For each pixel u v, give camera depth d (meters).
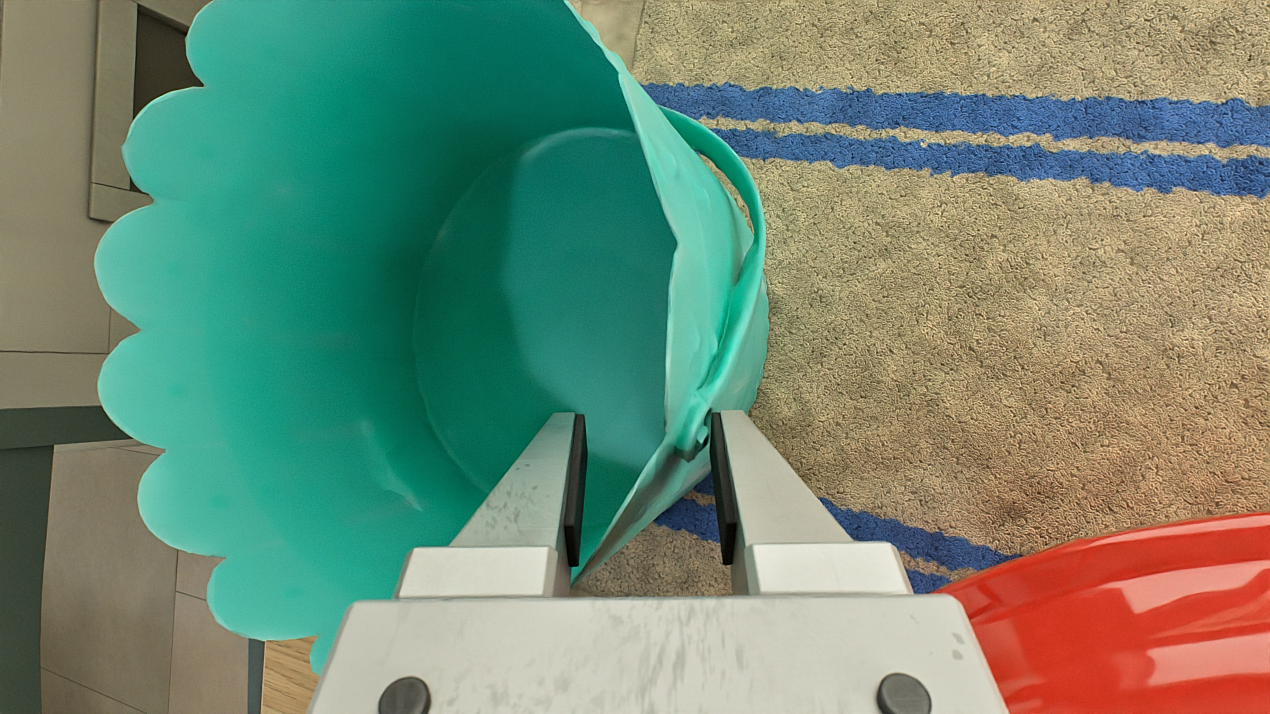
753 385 0.238
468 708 0.083
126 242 0.217
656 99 0.273
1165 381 0.201
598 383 0.274
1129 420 0.204
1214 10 0.200
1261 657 0.116
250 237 0.248
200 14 0.194
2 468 0.605
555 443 0.146
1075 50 0.214
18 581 0.622
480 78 0.247
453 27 0.217
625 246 0.272
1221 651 0.119
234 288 0.247
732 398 0.205
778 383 0.249
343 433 0.269
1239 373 0.194
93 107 0.851
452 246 0.310
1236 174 0.196
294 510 0.229
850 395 0.238
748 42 0.258
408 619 0.093
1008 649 0.141
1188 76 0.202
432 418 0.310
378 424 0.282
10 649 0.617
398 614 0.093
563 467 0.139
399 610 0.094
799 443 0.245
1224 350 0.196
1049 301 0.214
